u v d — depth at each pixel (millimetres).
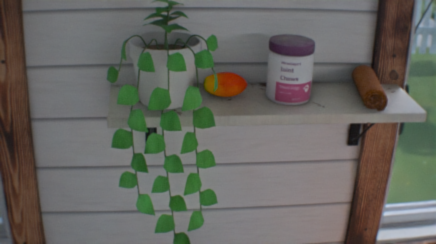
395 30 1211
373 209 1389
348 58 1244
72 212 1310
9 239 1320
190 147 1013
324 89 1213
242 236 1393
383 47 1223
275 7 1180
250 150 1303
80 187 1287
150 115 1063
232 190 1338
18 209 1269
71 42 1155
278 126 1288
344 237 1435
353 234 1411
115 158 1270
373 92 1105
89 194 1297
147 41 1137
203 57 984
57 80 1183
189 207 1342
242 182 1333
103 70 1187
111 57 1178
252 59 1218
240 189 1340
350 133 1309
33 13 1120
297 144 1312
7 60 1132
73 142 1242
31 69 1166
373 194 1371
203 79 1223
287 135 1299
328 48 1229
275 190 1353
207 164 1045
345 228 1424
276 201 1365
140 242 1365
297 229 1406
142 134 1255
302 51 1087
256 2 1171
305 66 1103
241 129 1279
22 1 1107
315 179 1355
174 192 1321
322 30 1212
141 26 1161
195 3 1156
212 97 1150
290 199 1368
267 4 1175
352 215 1388
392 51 1229
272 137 1297
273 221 1387
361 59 1249
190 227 1079
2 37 1111
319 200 1380
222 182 1326
